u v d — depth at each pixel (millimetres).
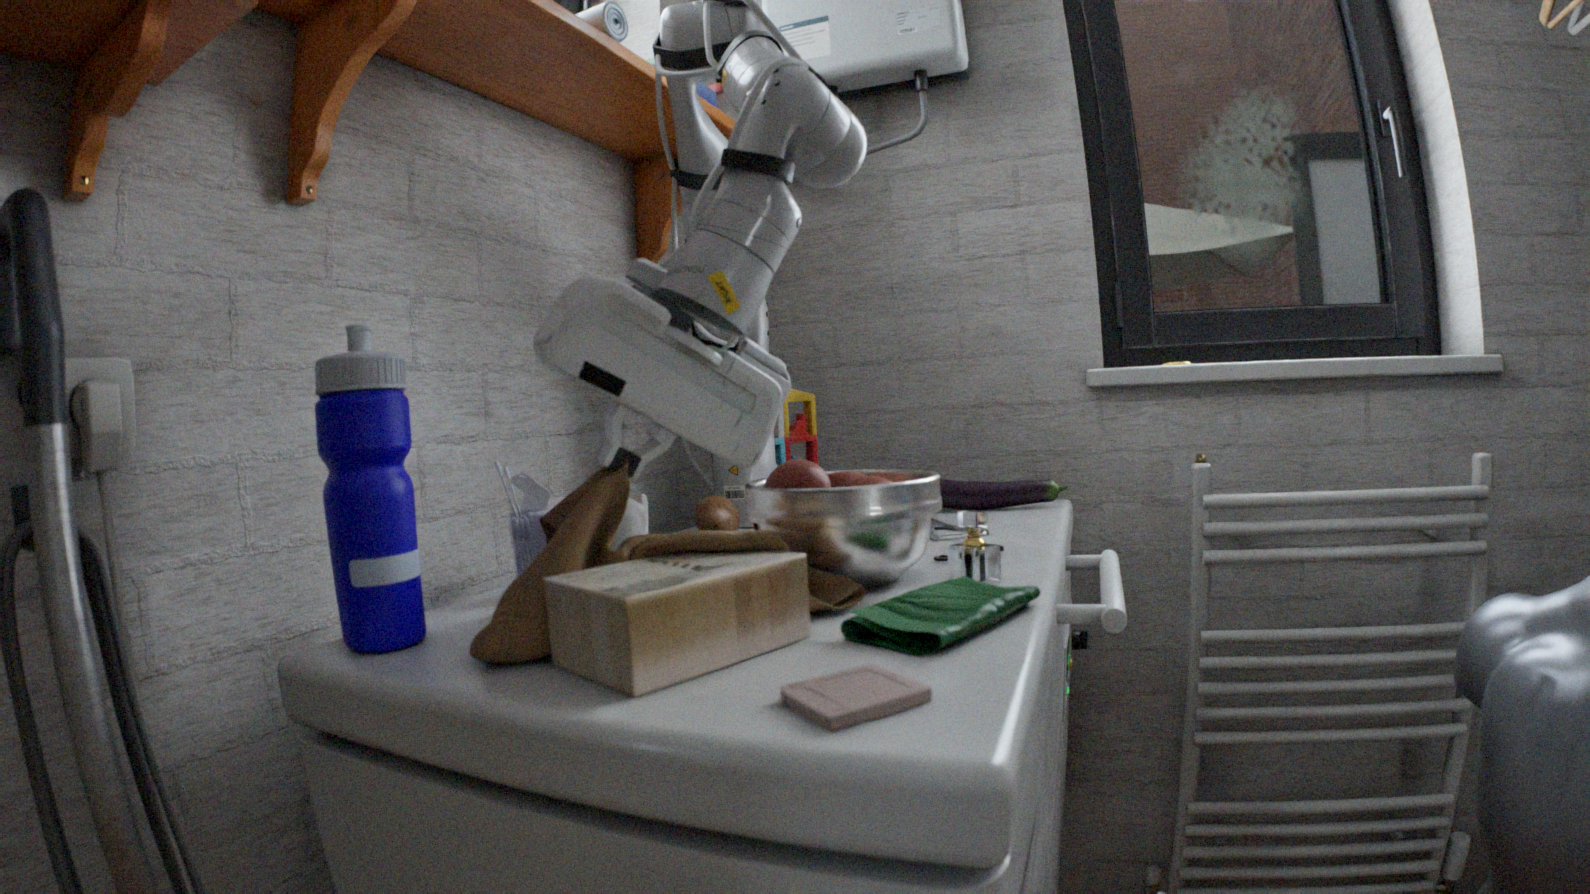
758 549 567
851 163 585
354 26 591
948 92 1256
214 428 578
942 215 1282
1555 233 865
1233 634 1061
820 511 638
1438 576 999
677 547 560
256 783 587
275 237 632
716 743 376
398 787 473
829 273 1369
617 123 1037
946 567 746
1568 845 446
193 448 558
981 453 1292
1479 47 880
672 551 578
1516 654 573
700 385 585
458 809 450
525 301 976
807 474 669
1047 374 1238
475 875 452
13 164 392
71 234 447
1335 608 1075
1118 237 1308
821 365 1389
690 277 551
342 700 488
